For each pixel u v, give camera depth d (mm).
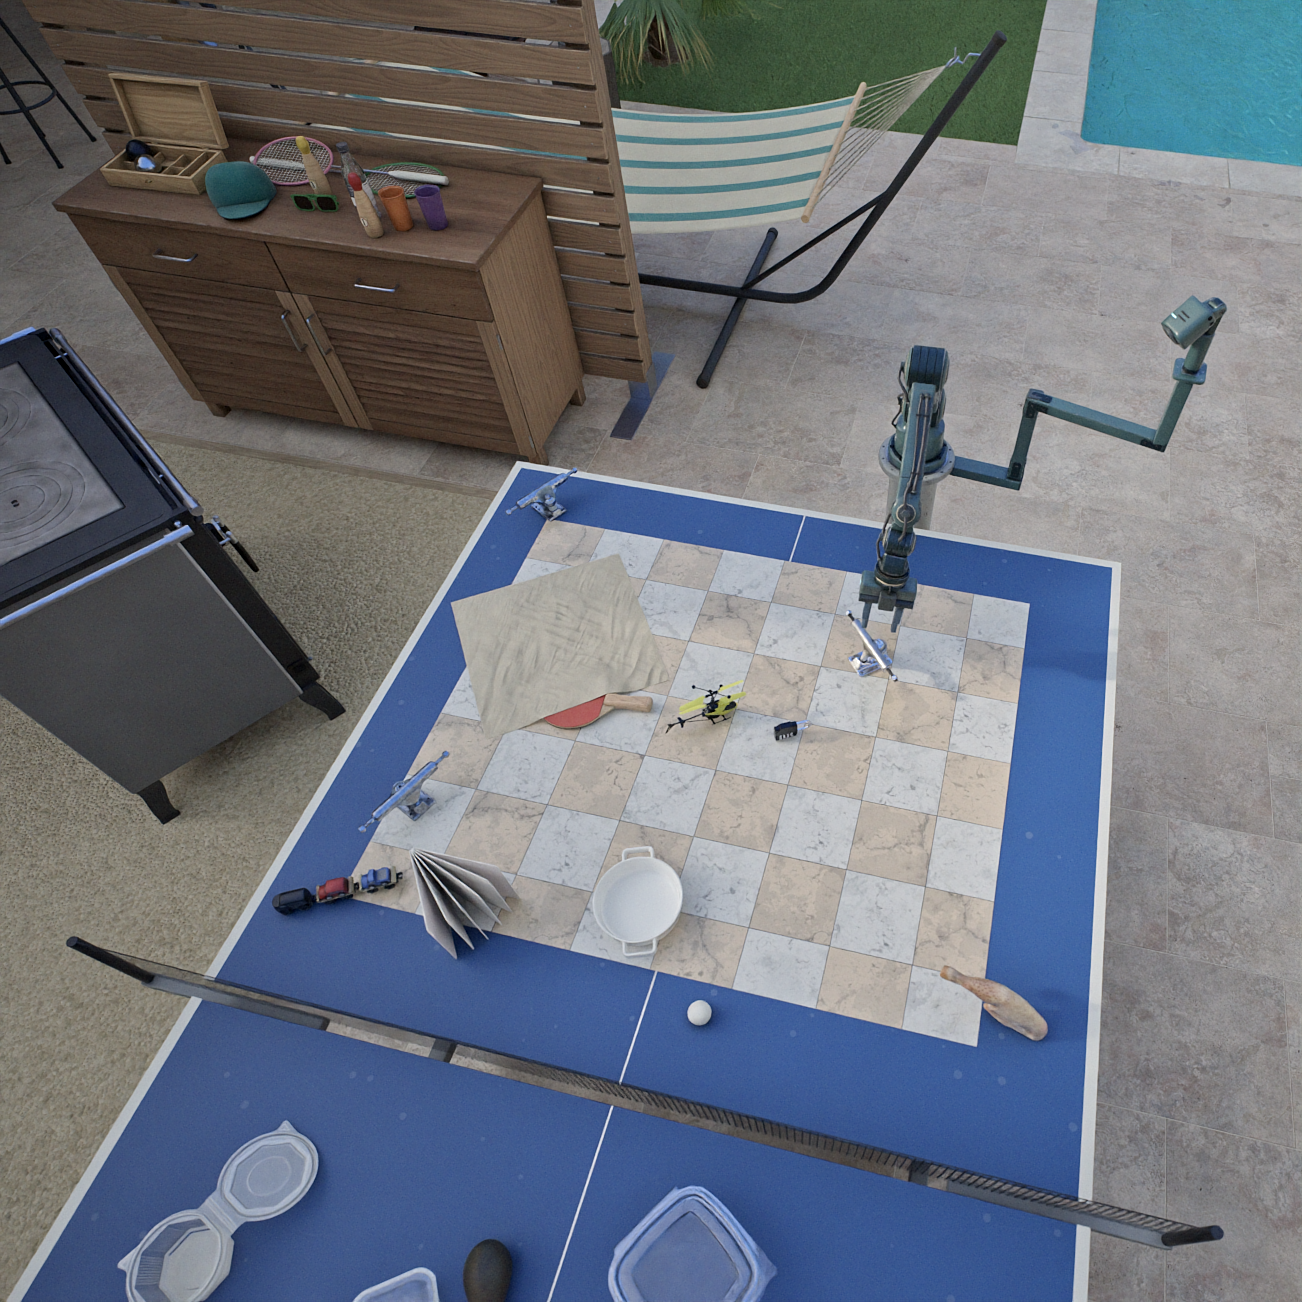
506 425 3184
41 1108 2138
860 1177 1398
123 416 2269
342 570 3102
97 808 2584
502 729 1853
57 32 2906
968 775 1800
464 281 2724
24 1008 2268
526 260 2959
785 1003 1547
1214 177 4663
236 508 3268
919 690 1916
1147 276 4145
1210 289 4089
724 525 2188
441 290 2770
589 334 3398
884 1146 1423
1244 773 2672
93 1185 1385
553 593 2060
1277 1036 2247
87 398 2488
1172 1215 2027
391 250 2682
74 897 2433
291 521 3232
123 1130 1429
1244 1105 2157
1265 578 3107
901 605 1802
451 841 1713
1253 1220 2022
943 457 2065
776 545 2152
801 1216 1368
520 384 3074
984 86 5248
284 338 3096
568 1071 1485
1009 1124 1441
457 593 2062
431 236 2726
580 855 1698
